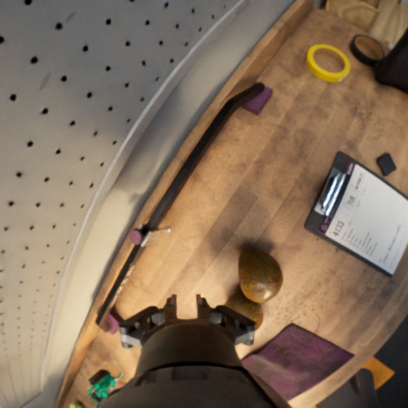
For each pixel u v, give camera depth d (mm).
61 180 136
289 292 322
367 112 297
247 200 348
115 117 151
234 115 360
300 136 330
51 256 164
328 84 317
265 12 236
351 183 301
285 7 268
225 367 75
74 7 59
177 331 108
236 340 146
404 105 271
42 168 113
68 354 354
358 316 284
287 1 255
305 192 325
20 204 107
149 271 387
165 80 172
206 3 132
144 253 391
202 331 111
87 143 141
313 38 324
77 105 111
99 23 81
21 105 74
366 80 295
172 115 245
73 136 124
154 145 253
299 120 331
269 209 338
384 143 287
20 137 84
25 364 166
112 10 80
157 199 312
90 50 91
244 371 72
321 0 382
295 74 334
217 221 359
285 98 338
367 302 282
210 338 104
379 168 290
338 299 298
